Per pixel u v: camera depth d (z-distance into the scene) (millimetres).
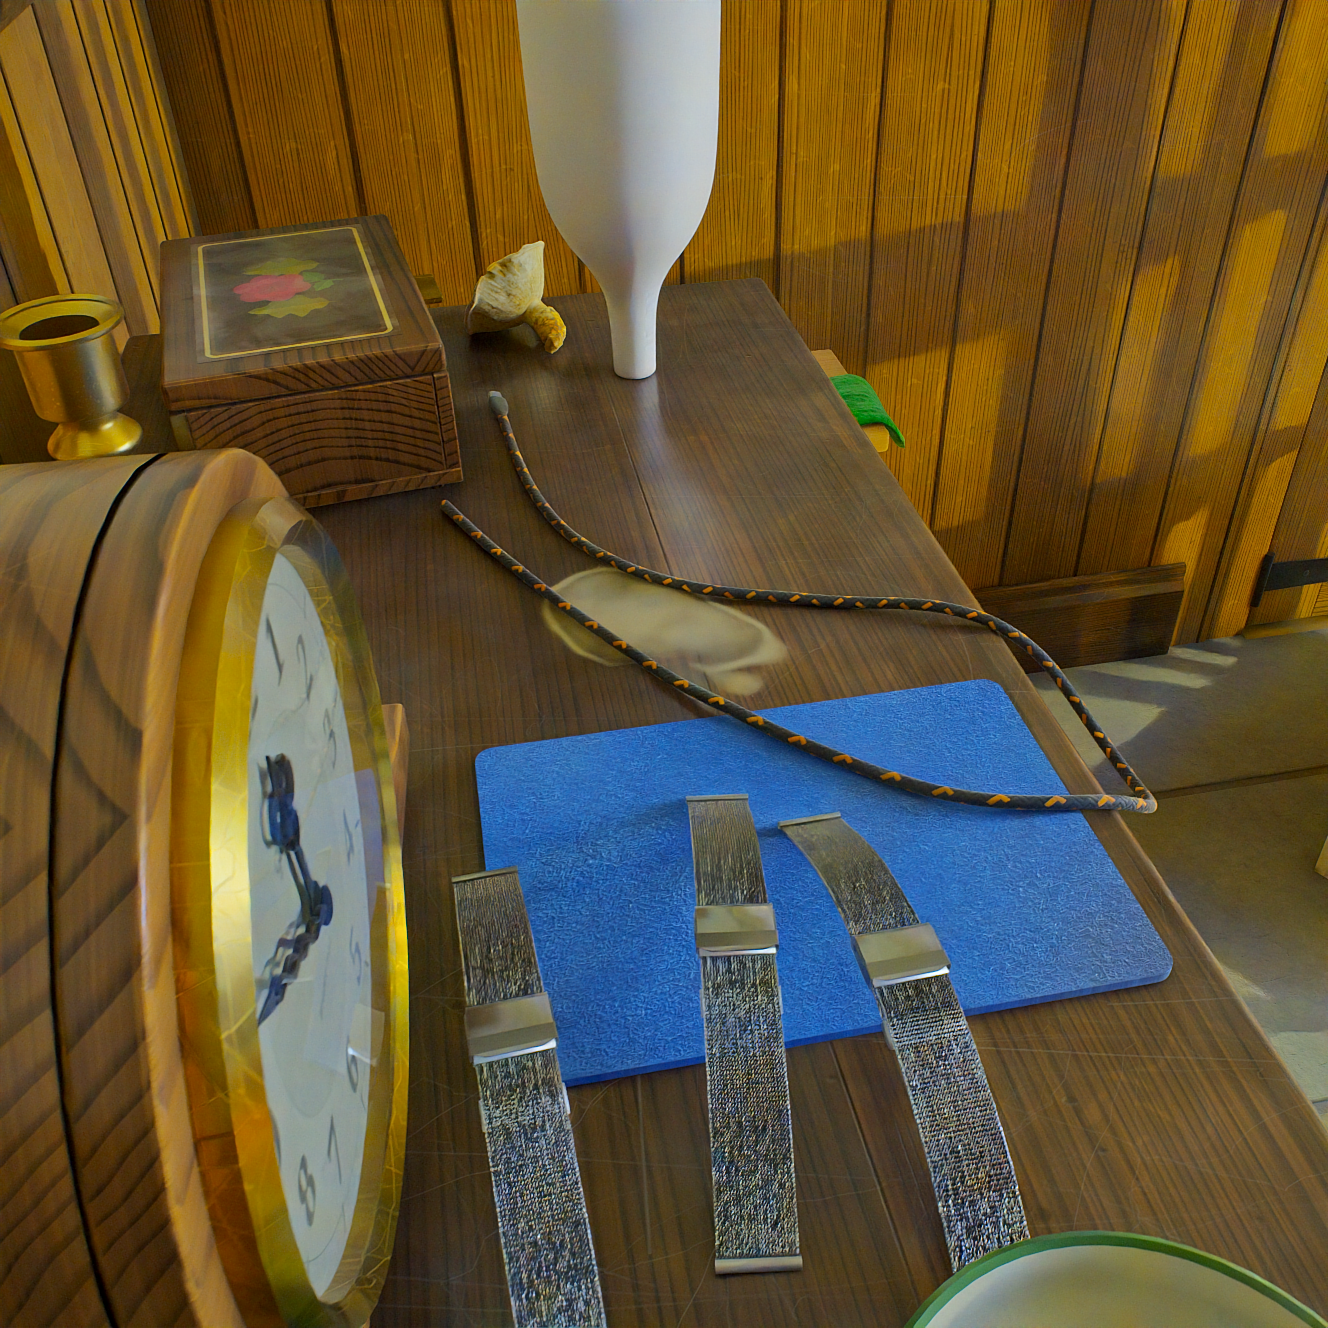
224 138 1118
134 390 680
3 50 671
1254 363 1458
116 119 897
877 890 353
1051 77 1221
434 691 471
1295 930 1315
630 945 370
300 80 1102
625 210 590
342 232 654
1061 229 1316
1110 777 1502
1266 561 1638
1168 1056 341
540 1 545
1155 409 1470
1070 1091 333
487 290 693
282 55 1088
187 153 1120
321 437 551
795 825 404
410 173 1164
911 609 499
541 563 538
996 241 1311
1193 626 1687
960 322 1358
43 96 731
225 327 560
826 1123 327
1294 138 1304
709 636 493
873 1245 301
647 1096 334
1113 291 1370
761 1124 307
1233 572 1644
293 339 548
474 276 1231
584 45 546
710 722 448
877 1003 322
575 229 607
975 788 419
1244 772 1504
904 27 1169
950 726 444
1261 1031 347
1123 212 1318
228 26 1068
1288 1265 295
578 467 602
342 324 560
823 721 447
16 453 610
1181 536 1591
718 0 565
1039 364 1406
